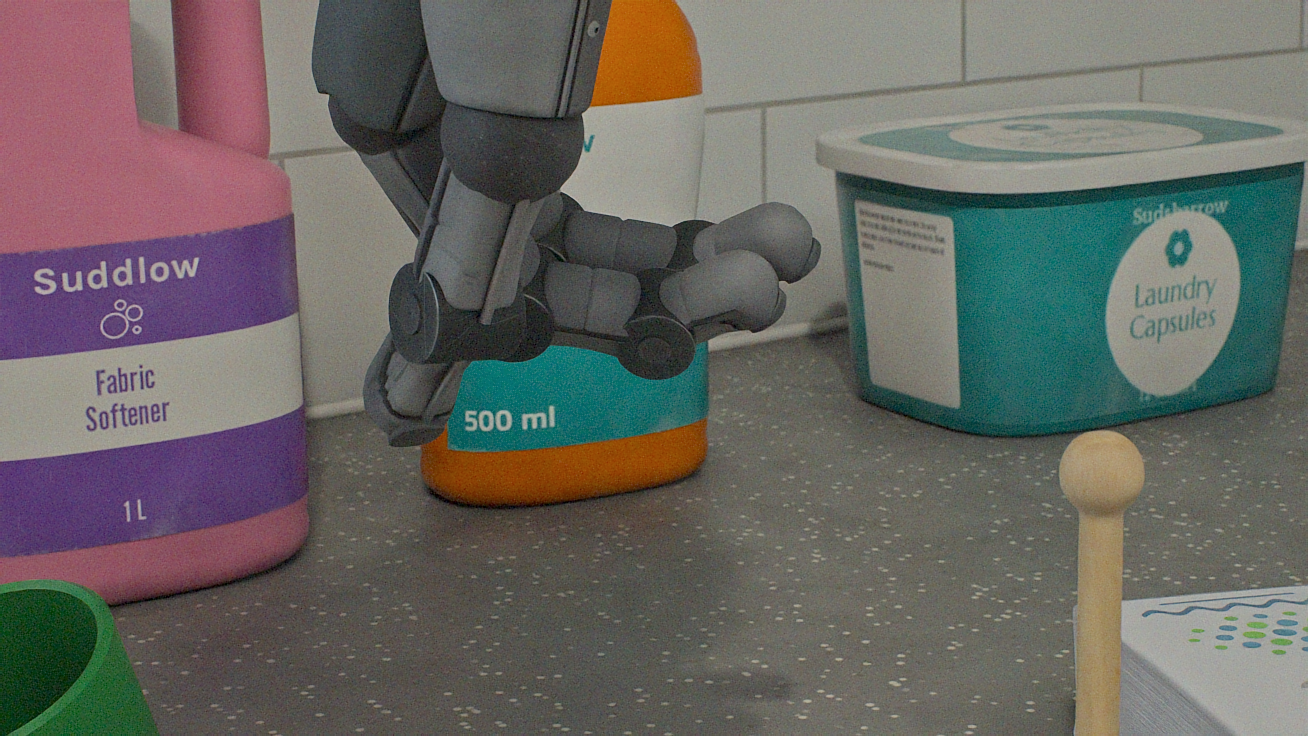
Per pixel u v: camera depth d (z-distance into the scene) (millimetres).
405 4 374
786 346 917
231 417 633
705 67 891
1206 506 698
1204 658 481
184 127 644
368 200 822
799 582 638
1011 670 570
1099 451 344
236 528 640
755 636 597
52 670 475
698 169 720
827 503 709
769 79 909
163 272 615
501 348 399
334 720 547
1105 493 343
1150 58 1020
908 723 538
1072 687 558
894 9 937
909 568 647
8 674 475
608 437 713
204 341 624
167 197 612
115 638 446
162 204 611
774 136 915
